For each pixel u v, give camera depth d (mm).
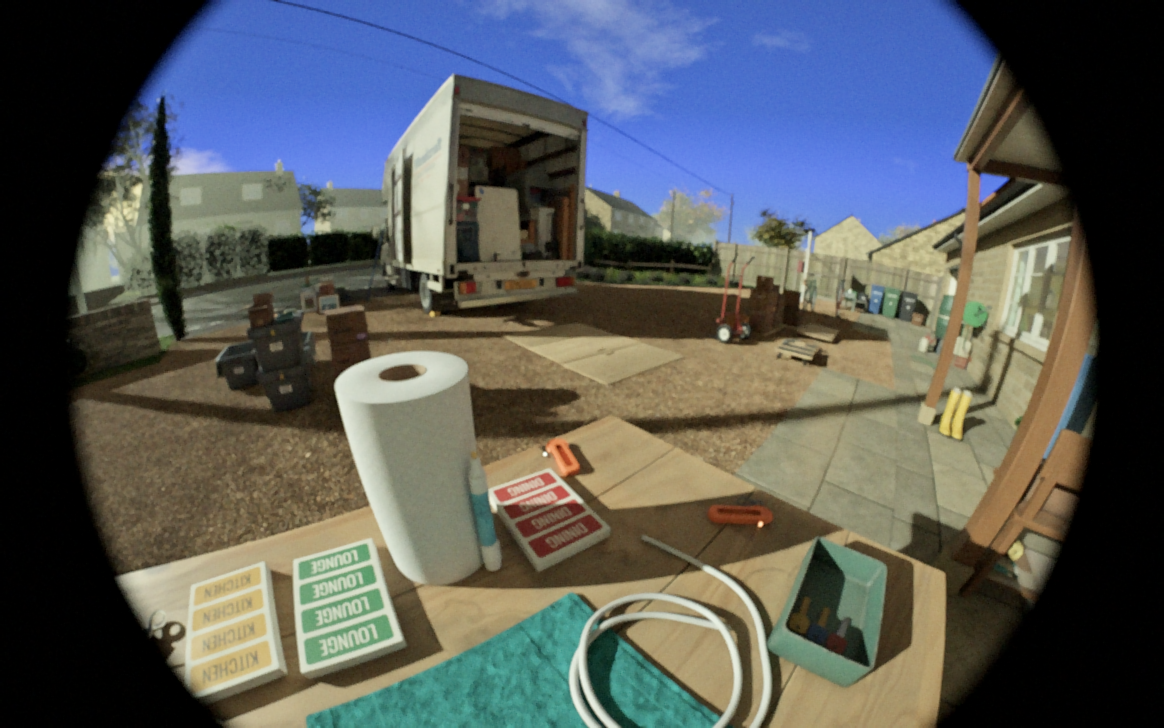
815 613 247
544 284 4894
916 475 1421
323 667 167
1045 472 445
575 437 611
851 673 159
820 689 170
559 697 193
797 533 368
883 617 219
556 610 280
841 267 10268
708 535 383
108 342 1990
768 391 2711
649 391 2653
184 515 851
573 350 3563
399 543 273
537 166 5513
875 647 165
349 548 301
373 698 162
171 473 1036
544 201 5304
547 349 3562
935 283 7646
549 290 4920
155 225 2598
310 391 2212
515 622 266
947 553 737
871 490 1377
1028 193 1351
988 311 2896
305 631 191
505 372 2930
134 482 857
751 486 473
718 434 2036
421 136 4080
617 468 525
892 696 137
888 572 272
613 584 317
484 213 4264
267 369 1785
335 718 134
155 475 972
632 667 221
